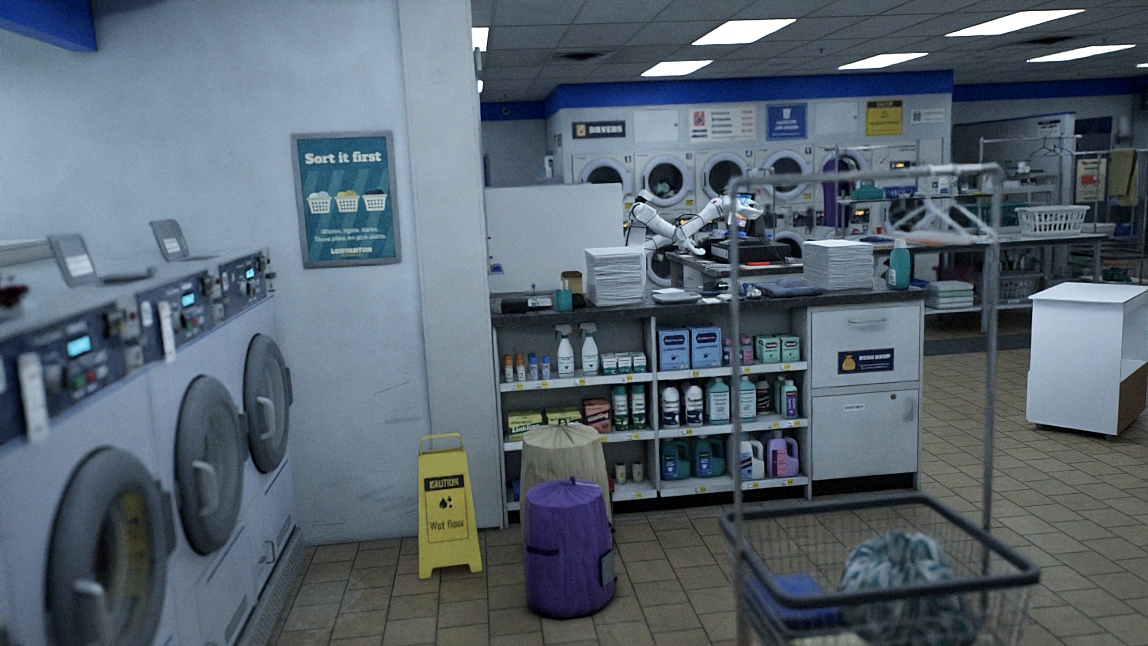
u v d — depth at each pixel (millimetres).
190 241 3928
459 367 4139
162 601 2243
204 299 2903
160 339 2486
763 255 5913
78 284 2448
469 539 3853
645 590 3607
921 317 4404
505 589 3672
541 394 4456
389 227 4017
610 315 4188
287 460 3929
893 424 4477
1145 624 3201
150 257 3452
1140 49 10305
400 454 4199
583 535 3369
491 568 3874
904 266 4381
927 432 5517
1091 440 5235
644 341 4442
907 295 4359
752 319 4532
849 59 9769
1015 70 12079
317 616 3521
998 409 5949
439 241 4034
